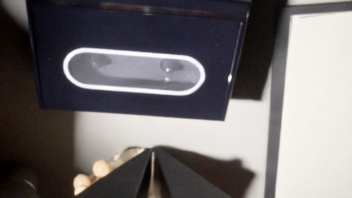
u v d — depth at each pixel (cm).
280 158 33.7
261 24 27.0
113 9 23.0
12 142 33.6
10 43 28.0
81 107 27.2
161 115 27.5
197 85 26.0
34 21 23.4
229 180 36.1
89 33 23.9
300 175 34.9
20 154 34.4
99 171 31.2
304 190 36.1
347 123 31.4
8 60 28.8
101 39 24.1
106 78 27.4
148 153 13.2
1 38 27.8
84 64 26.8
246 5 22.7
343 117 31.1
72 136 33.1
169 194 10.5
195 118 27.7
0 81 29.9
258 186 36.6
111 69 27.0
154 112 27.4
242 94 30.4
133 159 12.7
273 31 27.3
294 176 35.0
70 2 22.7
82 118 32.0
